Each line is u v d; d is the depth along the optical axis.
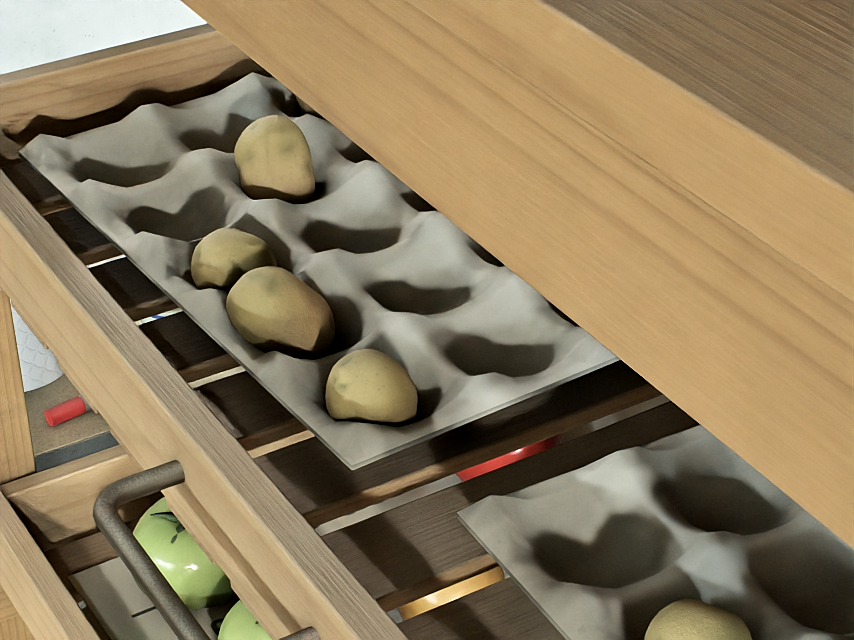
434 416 0.695
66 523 1.032
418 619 0.635
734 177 0.311
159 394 0.667
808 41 0.331
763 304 0.331
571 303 0.389
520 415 0.731
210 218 0.840
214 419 0.654
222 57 0.946
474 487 0.694
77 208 0.830
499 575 0.950
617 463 0.660
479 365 0.750
